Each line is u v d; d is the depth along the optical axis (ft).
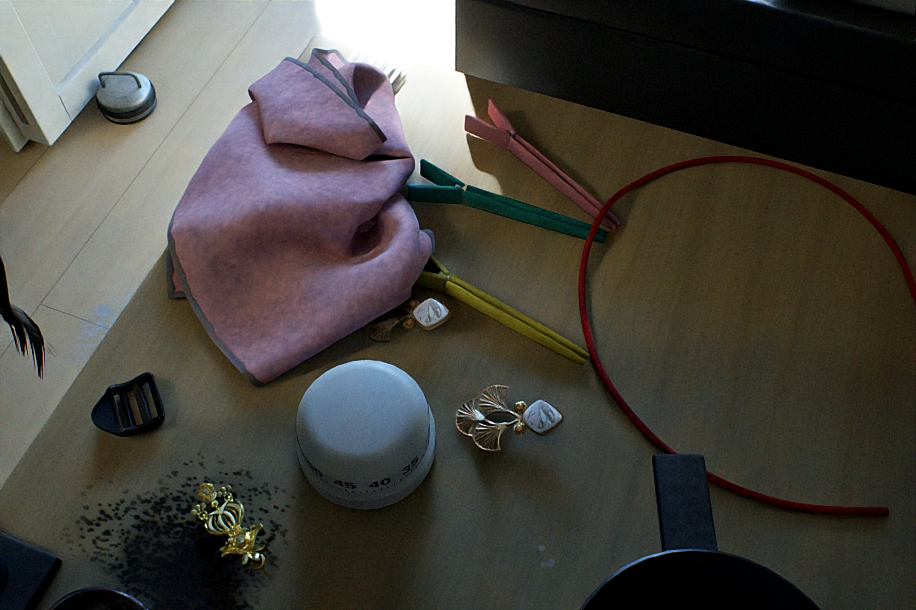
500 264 1.726
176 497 1.458
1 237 4.865
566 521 1.442
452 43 5.753
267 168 1.741
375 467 1.354
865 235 1.770
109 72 5.199
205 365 1.599
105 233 4.883
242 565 1.337
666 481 1.277
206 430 1.528
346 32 5.808
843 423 1.540
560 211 1.799
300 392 1.570
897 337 1.638
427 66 2.034
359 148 1.756
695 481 1.277
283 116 1.801
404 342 1.628
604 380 1.570
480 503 1.458
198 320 1.652
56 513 1.444
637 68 1.937
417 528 1.434
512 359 1.609
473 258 1.733
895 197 1.825
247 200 1.682
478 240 1.758
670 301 1.680
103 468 1.488
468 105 1.965
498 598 1.373
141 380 1.559
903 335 1.640
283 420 1.539
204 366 1.598
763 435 1.527
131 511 1.447
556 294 1.687
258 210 1.658
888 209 1.807
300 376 1.587
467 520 1.442
